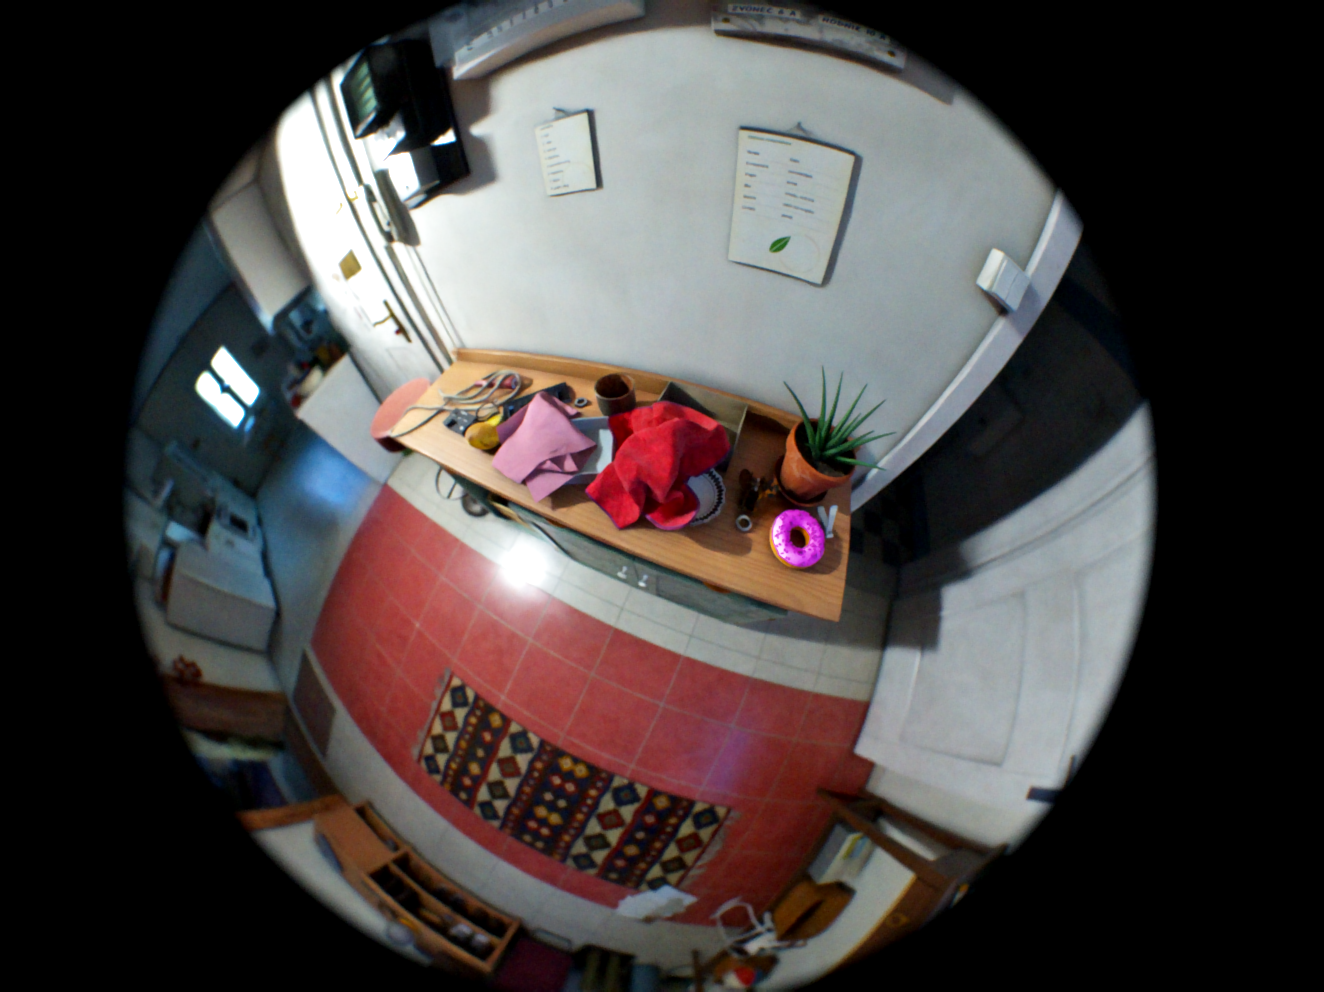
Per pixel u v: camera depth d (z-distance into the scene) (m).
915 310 0.225
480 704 0.930
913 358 0.283
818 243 0.233
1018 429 0.451
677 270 0.367
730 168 0.194
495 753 0.813
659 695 0.967
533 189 0.280
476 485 1.090
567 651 1.073
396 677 0.955
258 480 1.875
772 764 0.752
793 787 0.669
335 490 1.619
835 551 0.421
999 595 0.387
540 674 1.021
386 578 1.237
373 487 1.585
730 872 0.444
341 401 1.076
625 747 0.856
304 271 0.443
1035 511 0.311
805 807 0.594
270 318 0.407
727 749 0.820
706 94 0.102
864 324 0.295
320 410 0.947
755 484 0.448
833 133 0.092
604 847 0.574
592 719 0.922
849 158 0.110
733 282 0.349
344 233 0.307
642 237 0.332
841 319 0.312
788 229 0.237
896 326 0.264
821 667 0.944
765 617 0.639
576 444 0.526
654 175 0.233
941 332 0.218
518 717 0.917
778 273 0.304
